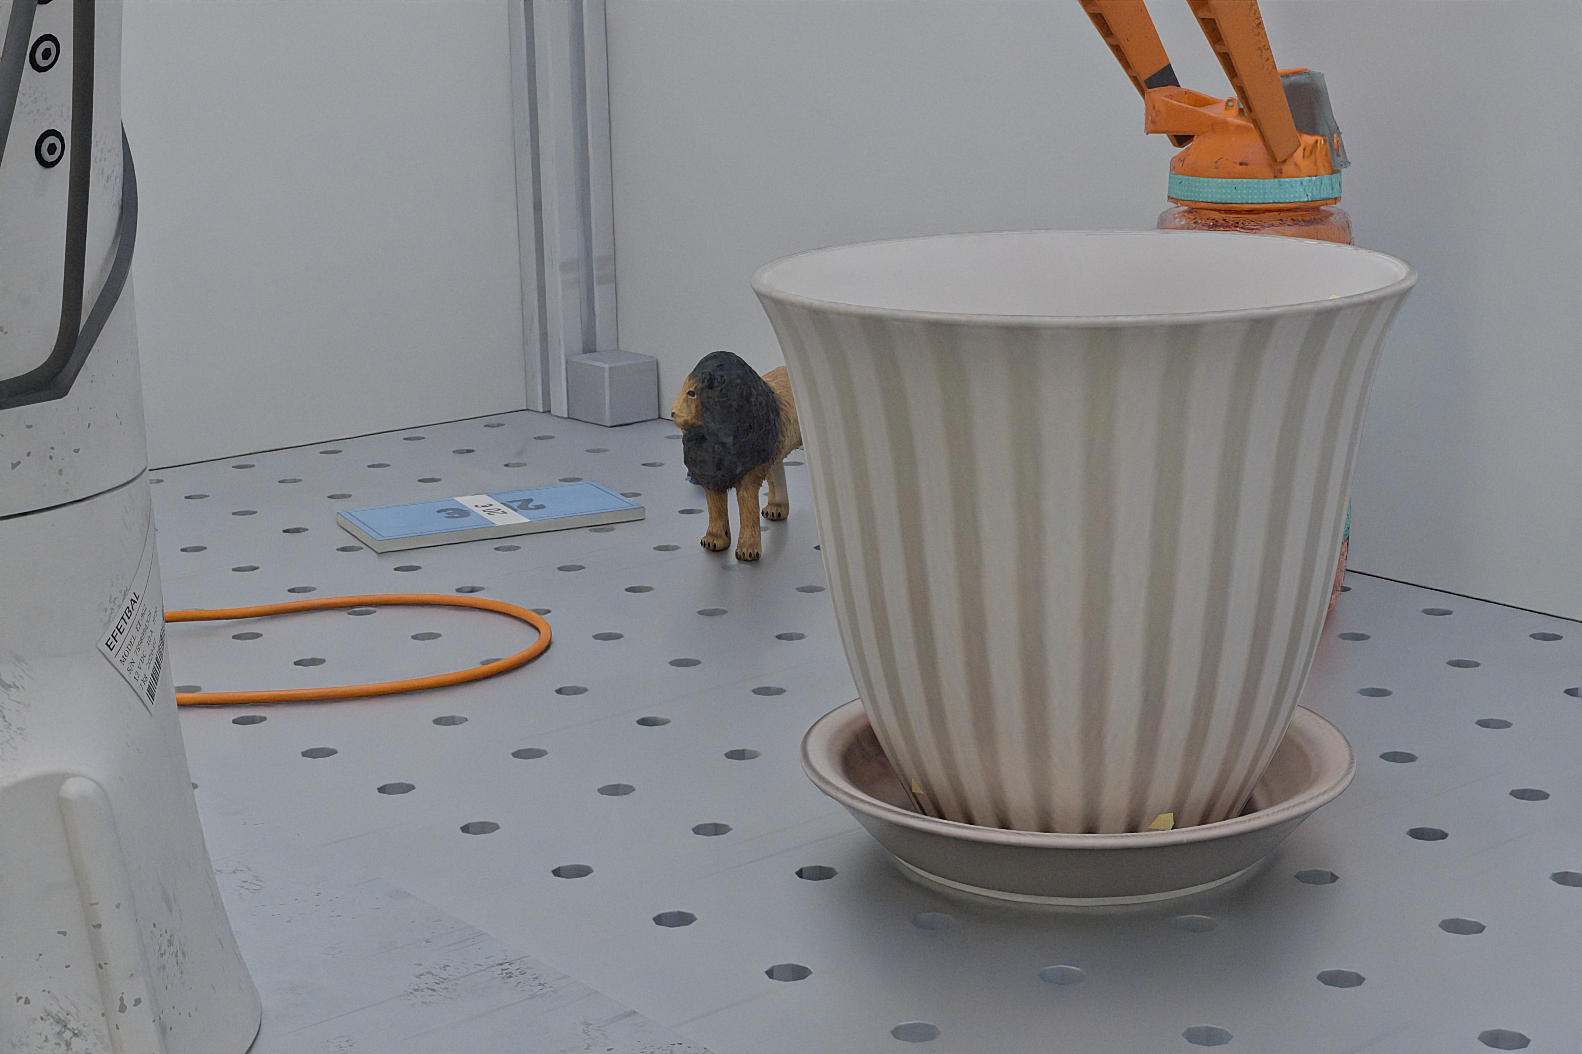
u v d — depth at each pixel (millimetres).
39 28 520
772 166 1322
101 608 565
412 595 1047
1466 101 986
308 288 1366
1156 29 1102
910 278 803
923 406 668
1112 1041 627
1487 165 983
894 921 705
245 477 1303
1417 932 690
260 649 988
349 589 1076
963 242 813
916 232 1244
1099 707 687
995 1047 625
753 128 1328
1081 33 1137
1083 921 702
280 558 1132
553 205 1413
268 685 940
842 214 1285
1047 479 663
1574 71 947
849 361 679
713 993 660
